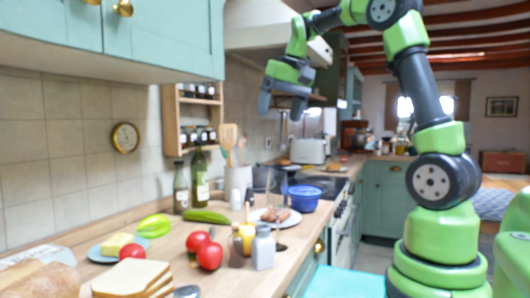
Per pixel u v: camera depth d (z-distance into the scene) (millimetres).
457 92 7102
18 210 696
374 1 440
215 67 891
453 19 3350
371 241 2978
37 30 444
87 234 854
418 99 411
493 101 6924
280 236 881
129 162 993
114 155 938
